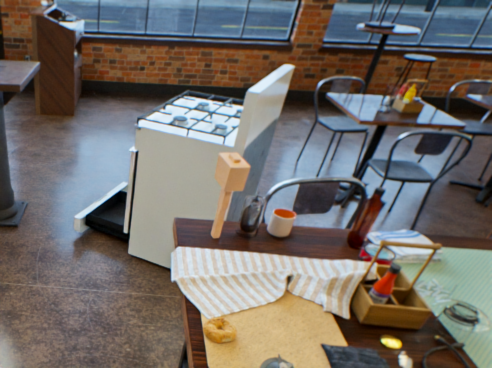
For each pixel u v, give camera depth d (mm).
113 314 2578
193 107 2644
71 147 4695
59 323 2507
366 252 1409
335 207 3725
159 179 2601
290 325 1188
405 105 3317
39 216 3488
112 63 6268
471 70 5884
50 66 5202
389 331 1182
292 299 1277
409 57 5166
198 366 1068
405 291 1236
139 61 6216
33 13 4852
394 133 5300
